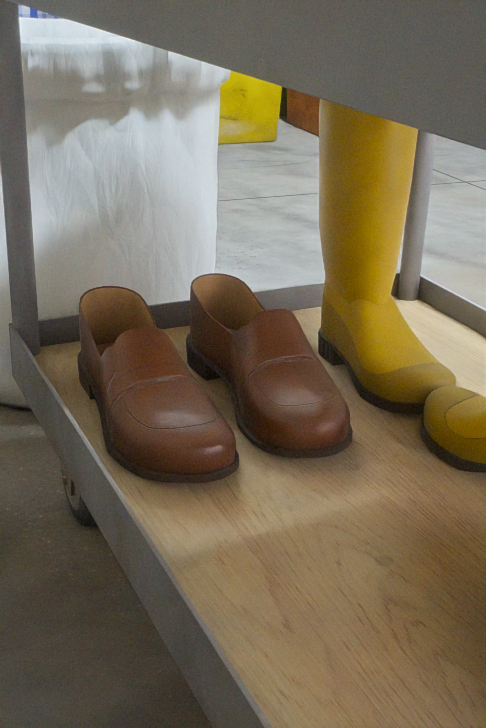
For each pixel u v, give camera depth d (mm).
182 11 422
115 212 1070
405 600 601
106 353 773
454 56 258
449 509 699
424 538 664
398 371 832
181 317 1007
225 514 684
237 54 378
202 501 698
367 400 857
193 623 540
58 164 1043
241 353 814
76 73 997
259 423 767
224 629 570
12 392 1133
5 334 1086
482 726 506
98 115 1033
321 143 854
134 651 778
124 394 749
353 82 305
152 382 756
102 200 1064
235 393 838
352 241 853
